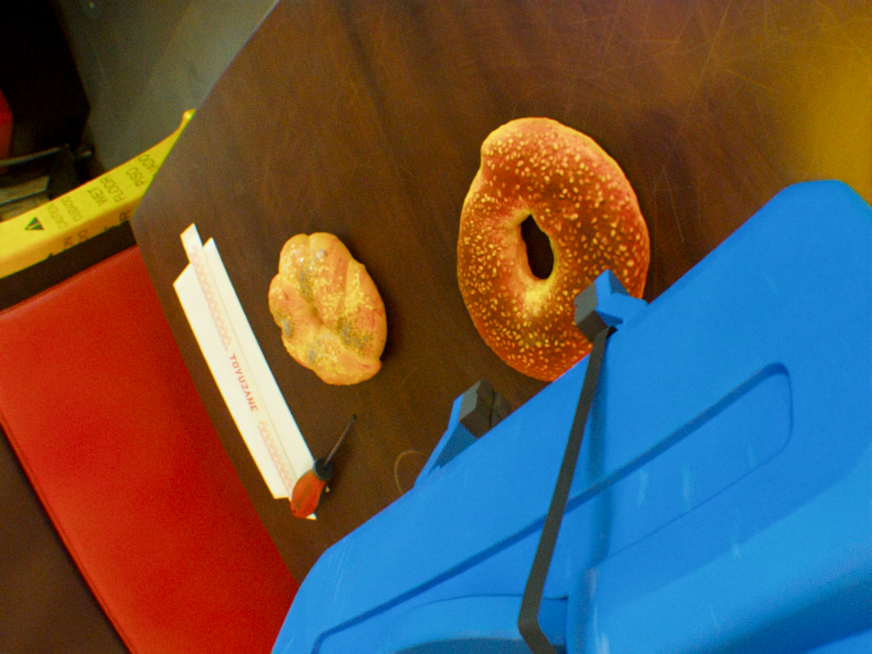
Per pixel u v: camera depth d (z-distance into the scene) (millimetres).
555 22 206
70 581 611
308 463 433
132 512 686
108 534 647
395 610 126
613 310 141
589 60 205
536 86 222
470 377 304
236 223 370
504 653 80
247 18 1242
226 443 513
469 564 112
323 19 265
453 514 128
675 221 212
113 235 763
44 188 2165
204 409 827
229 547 807
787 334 74
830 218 77
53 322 639
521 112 230
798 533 54
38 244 1013
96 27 1674
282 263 321
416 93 254
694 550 66
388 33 249
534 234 250
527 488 110
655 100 197
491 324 248
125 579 652
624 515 86
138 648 646
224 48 1327
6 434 598
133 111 1710
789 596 52
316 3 263
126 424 708
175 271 448
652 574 70
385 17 246
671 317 103
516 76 225
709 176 197
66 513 608
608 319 147
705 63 181
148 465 725
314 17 268
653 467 87
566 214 211
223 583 781
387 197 288
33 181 2132
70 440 630
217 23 1307
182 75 1470
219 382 471
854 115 157
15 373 585
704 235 207
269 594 843
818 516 53
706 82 183
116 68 1685
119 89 1719
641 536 80
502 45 222
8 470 578
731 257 97
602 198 202
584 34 202
